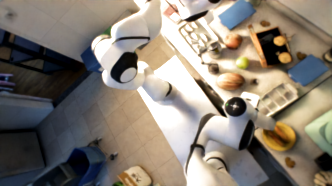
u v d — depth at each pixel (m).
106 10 1.898
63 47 1.952
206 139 0.599
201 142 0.573
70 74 2.747
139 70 0.792
